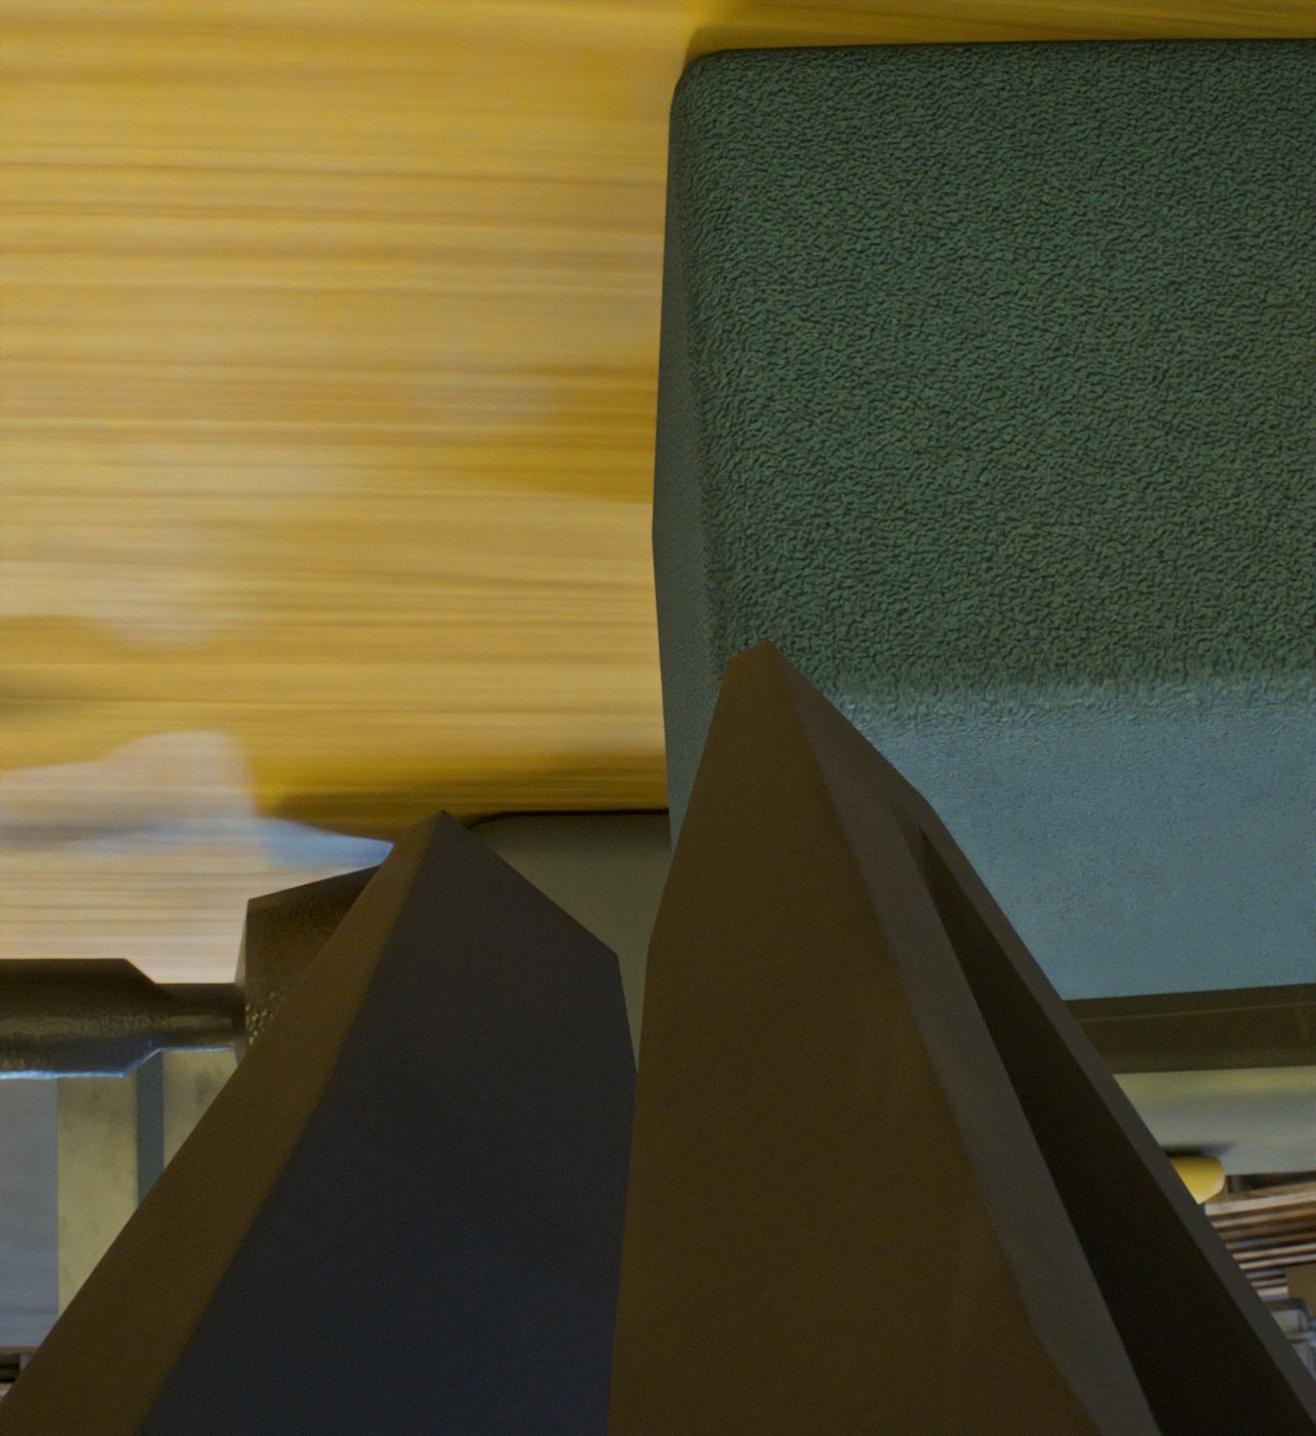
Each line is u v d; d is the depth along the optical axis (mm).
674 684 217
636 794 332
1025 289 172
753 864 72
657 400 222
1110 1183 75
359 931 86
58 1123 4178
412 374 224
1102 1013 326
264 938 327
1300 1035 327
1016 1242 53
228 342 216
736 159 175
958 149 175
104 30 174
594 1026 92
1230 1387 71
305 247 203
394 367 222
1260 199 174
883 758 88
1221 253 173
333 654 282
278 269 206
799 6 177
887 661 163
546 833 329
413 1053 82
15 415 226
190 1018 333
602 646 285
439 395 228
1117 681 163
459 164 193
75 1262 4093
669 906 73
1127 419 168
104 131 186
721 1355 54
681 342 182
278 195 196
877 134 176
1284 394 169
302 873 355
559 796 331
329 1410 72
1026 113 176
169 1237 75
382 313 214
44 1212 5679
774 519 166
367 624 275
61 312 210
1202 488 167
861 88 177
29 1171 5232
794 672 84
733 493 167
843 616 164
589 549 260
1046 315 171
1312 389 169
